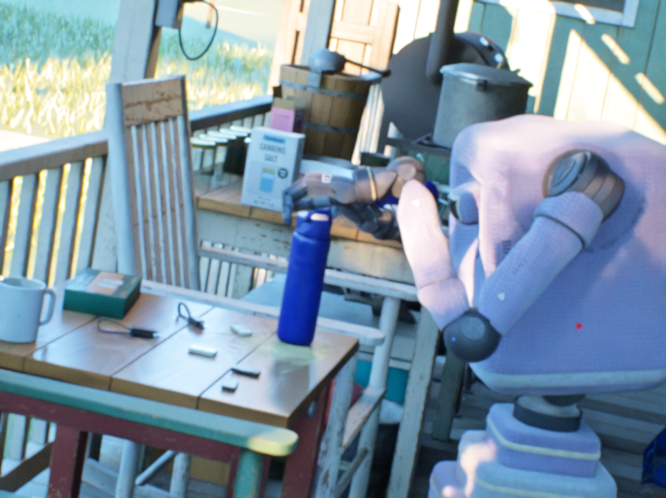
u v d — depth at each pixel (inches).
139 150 129.44
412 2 300.20
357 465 138.18
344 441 124.72
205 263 187.55
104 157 142.53
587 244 99.34
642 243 103.66
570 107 364.82
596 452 111.72
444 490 114.47
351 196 100.64
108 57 604.26
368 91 177.58
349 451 156.35
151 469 135.93
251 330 115.09
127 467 128.33
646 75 360.07
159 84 134.42
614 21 359.10
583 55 362.36
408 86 249.36
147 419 92.21
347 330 121.04
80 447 121.52
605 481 111.77
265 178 150.09
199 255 142.99
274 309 123.89
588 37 361.49
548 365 104.86
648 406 219.47
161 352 105.07
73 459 121.18
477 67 214.02
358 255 150.23
